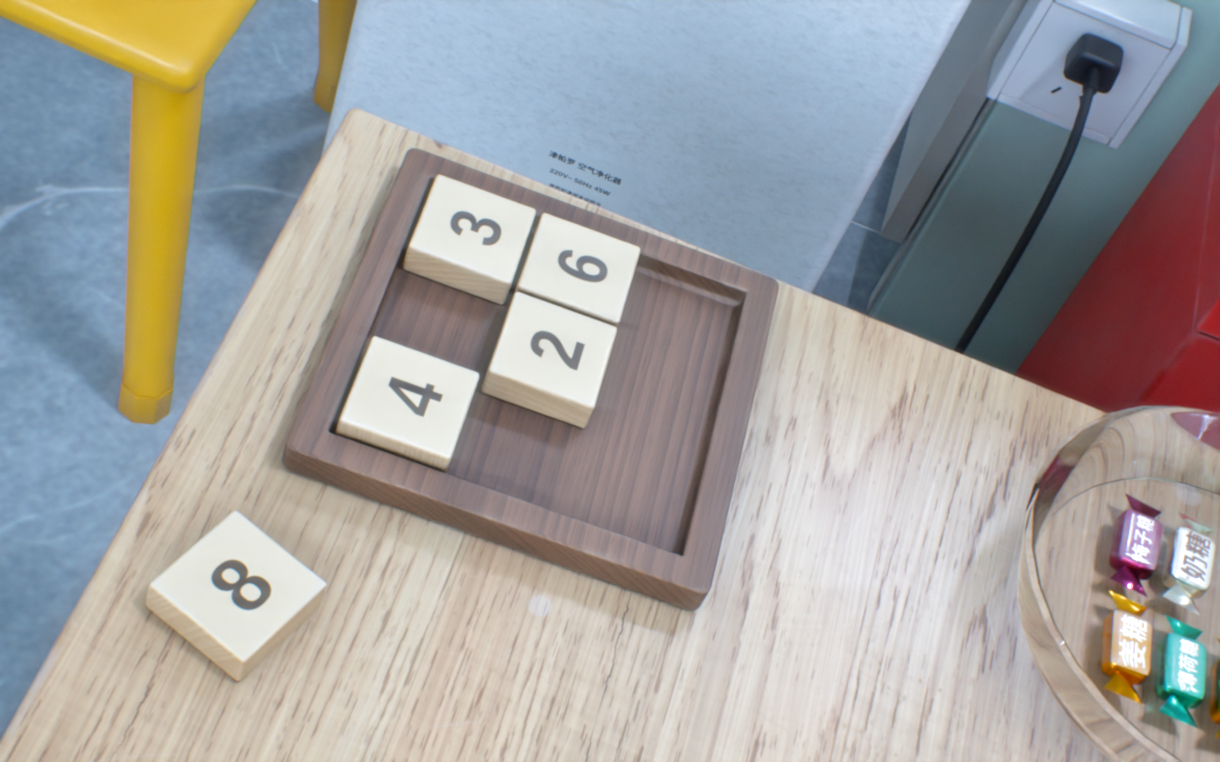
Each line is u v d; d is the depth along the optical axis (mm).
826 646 710
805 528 738
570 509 708
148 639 641
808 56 1058
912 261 1376
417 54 1129
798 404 773
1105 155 1270
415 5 1104
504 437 719
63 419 1213
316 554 676
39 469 1188
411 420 695
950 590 739
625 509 715
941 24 1022
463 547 693
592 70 1104
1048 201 1145
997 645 730
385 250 744
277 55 1438
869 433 774
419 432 693
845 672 705
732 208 1150
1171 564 756
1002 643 732
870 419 778
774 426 763
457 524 693
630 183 1156
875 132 1083
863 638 716
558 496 710
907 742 695
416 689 656
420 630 669
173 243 1128
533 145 1155
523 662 673
